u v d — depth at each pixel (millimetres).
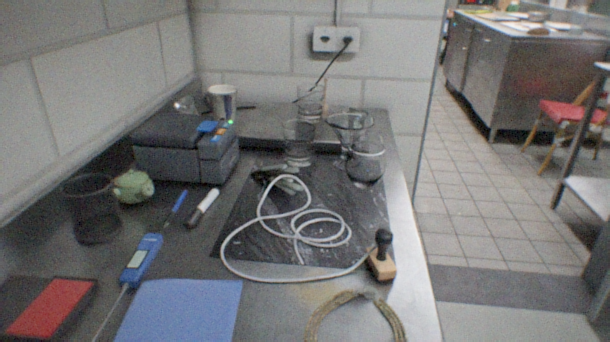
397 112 1399
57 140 741
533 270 1983
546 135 3607
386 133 1175
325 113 1215
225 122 934
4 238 607
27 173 674
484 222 2354
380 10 1250
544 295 1828
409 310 570
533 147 3358
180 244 694
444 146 3341
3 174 626
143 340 510
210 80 1417
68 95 762
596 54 2974
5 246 610
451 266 1993
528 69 3075
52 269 632
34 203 662
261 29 1316
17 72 639
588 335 1635
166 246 688
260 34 1324
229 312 553
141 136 837
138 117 1031
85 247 682
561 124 2729
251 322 546
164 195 839
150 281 605
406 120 1409
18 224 632
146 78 1059
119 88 934
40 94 694
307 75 1374
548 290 1857
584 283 1903
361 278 627
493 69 3312
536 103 3190
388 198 845
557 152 3275
